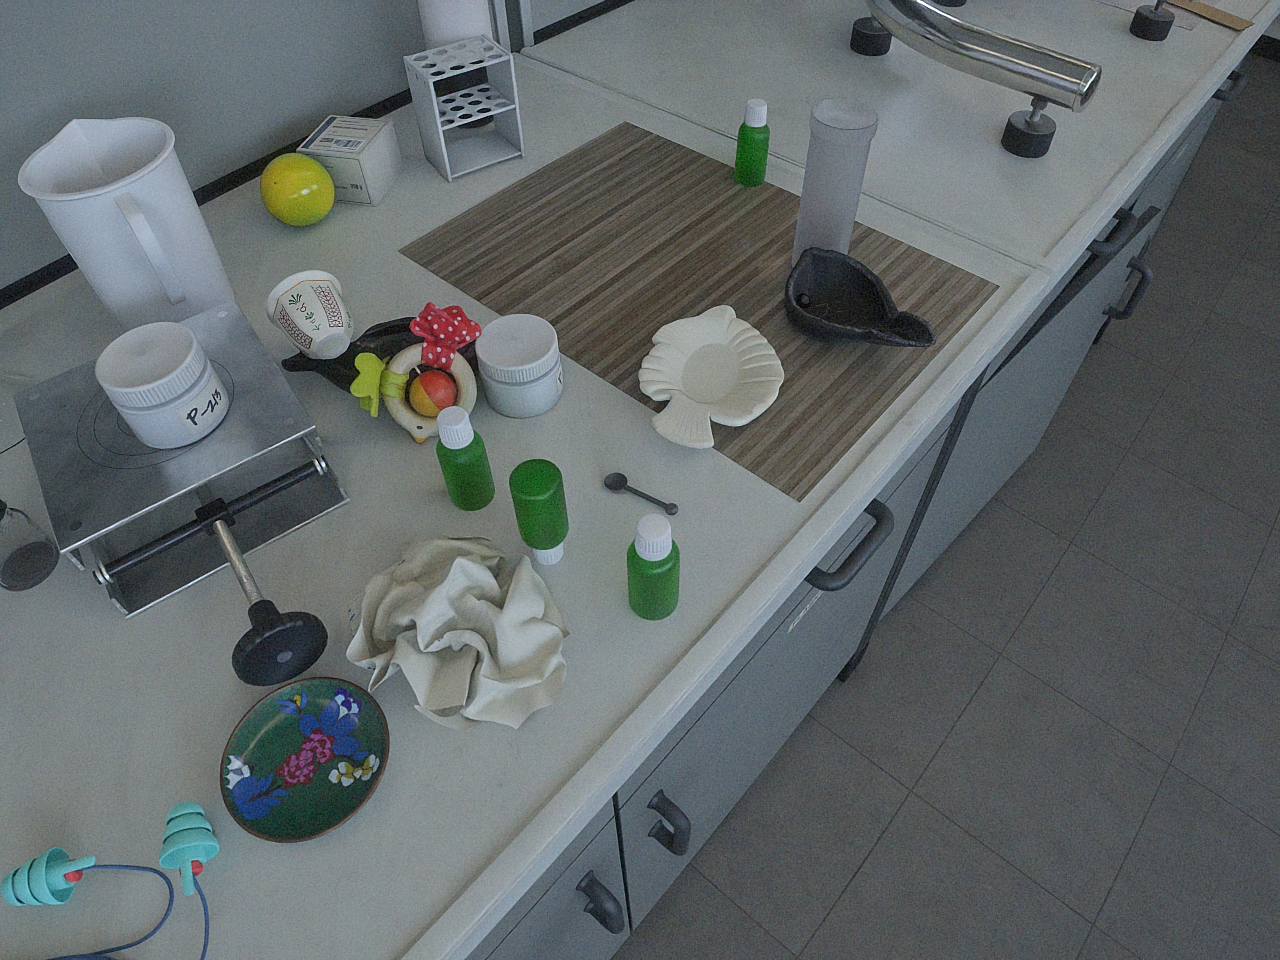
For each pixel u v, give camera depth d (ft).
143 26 2.398
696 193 2.807
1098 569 5.279
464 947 1.400
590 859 2.210
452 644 1.651
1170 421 6.108
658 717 1.624
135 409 1.633
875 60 3.481
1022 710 4.679
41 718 1.627
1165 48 3.612
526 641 1.674
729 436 2.097
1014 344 3.238
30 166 2.010
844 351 2.295
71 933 1.371
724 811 3.784
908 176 2.882
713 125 3.101
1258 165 8.511
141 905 1.404
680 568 1.853
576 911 2.436
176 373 1.616
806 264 2.347
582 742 1.600
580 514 1.951
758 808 4.356
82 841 1.473
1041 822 4.275
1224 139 8.856
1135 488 5.702
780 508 1.957
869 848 4.214
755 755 3.585
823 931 3.966
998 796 4.369
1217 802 4.308
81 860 1.381
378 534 1.919
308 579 1.842
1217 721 4.602
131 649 1.729
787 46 3.569
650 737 1.614
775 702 3.229
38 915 1.388
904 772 4.465
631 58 3.498
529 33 3.538
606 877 2.506
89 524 1.601
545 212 2.743
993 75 2.865
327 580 1.840
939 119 3.148
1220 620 5.022
